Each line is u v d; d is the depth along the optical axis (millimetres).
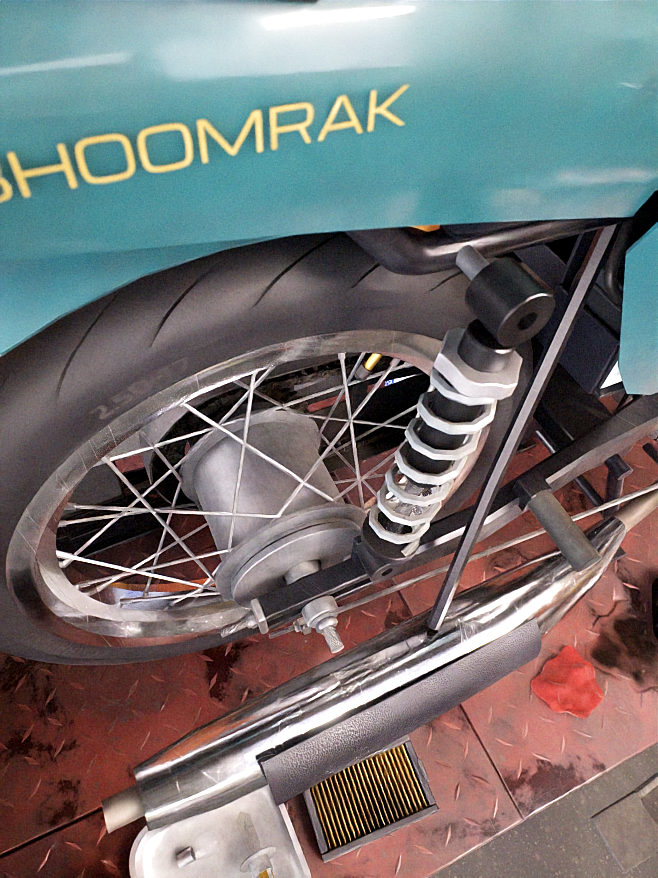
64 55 150
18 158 160
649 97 239
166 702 742
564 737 731
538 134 229
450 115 205
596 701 752
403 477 687
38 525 406
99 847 649
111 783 687
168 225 203
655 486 691
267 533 470
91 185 175
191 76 164
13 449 343
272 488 500
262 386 549
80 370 326
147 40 156
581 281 376
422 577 636
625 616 826
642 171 276
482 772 705
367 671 497
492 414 334
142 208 191
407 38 184
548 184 260
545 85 214
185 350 339
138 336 326
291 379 559
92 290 263
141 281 327
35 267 263
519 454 992
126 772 694
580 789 1307
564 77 216
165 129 168
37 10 144
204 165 184
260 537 470
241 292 333
